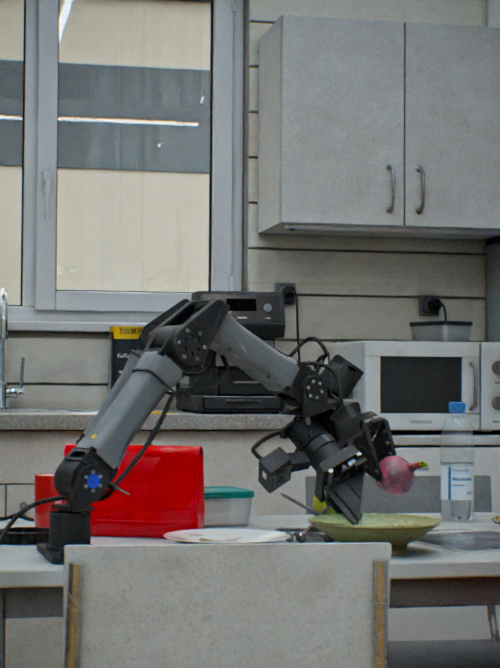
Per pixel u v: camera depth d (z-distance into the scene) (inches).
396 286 184.30
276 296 161.25
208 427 153.95
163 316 104.46
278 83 170.25
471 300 186.30
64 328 174.93
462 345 164.87
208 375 163.99
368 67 170.75
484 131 173.49
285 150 168.38
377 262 183.88
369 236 183.76
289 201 168.29
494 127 173.76
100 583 70.11
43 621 151.33
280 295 161.43
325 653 72.03
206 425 153.91
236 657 71.43
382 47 171.18
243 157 184.15
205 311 88.61
